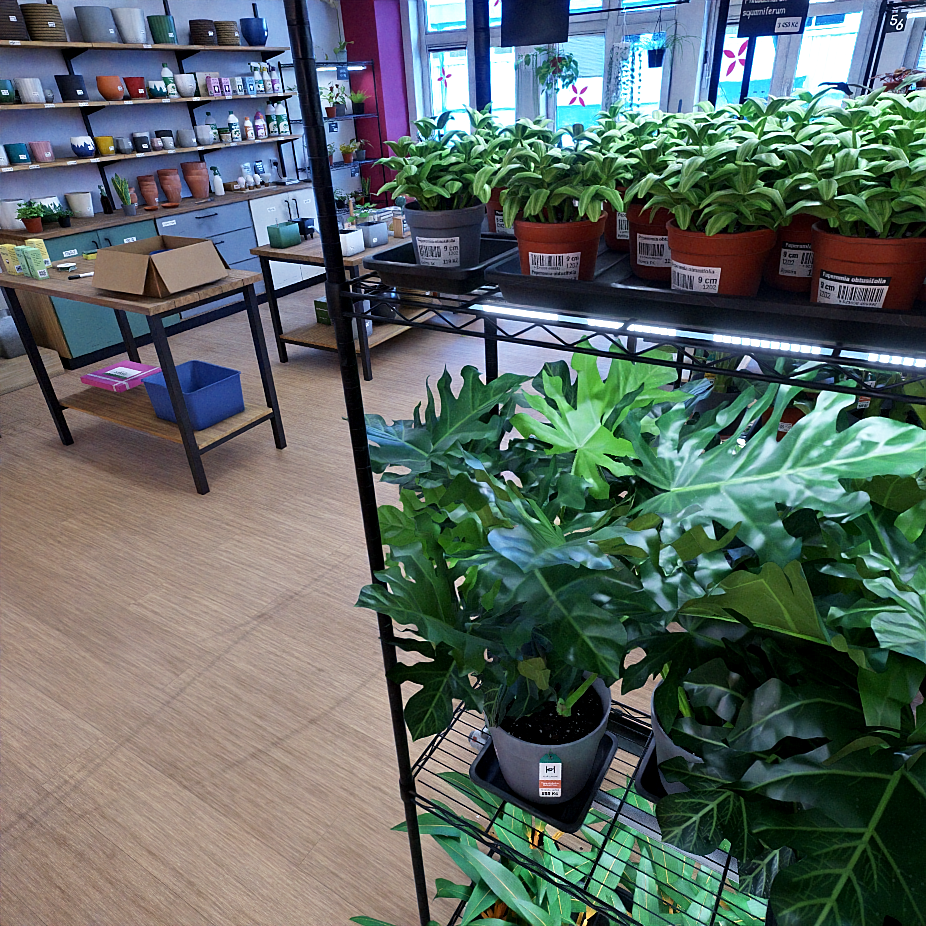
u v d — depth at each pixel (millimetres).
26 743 2011
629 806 1064
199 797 1825
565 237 563
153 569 2699
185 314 5281
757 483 697
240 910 1575
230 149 5833
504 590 772
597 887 1250
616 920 920
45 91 4483
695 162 466
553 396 898
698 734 698
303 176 6569
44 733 2038
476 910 1204
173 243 3093
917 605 570
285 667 2208
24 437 3809
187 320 5364
